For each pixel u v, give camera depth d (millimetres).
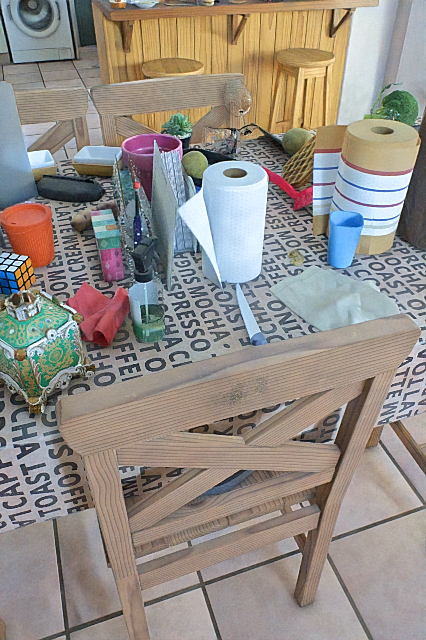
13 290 965
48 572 1353
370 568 1368
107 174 1368
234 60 3002
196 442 704
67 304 903
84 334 884
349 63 3241
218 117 1667
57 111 1503
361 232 1065
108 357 850
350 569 1365
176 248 1097
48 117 1503
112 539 786
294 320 927
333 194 1096
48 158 1364
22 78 4836
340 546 1413
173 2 2639
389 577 1350
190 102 1604
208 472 774
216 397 634
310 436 942
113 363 840
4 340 709
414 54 3136
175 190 1103
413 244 1116
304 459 852
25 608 1285
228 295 983
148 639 1087
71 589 1321
